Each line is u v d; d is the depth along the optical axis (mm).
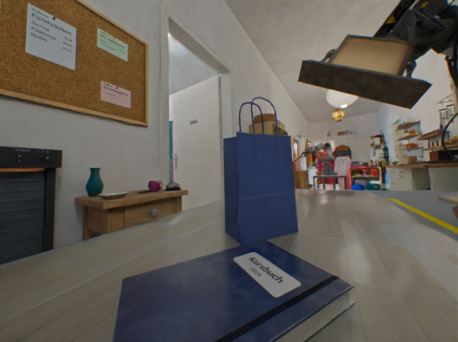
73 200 763
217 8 1865
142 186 1033
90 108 828
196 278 186
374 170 5165
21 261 278
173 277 190
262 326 127
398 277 206
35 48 685
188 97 2350
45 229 633
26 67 662
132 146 998
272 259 221
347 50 409
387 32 477
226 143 381
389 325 144
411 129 3542
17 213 584
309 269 196
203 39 1624
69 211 750
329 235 341
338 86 348
